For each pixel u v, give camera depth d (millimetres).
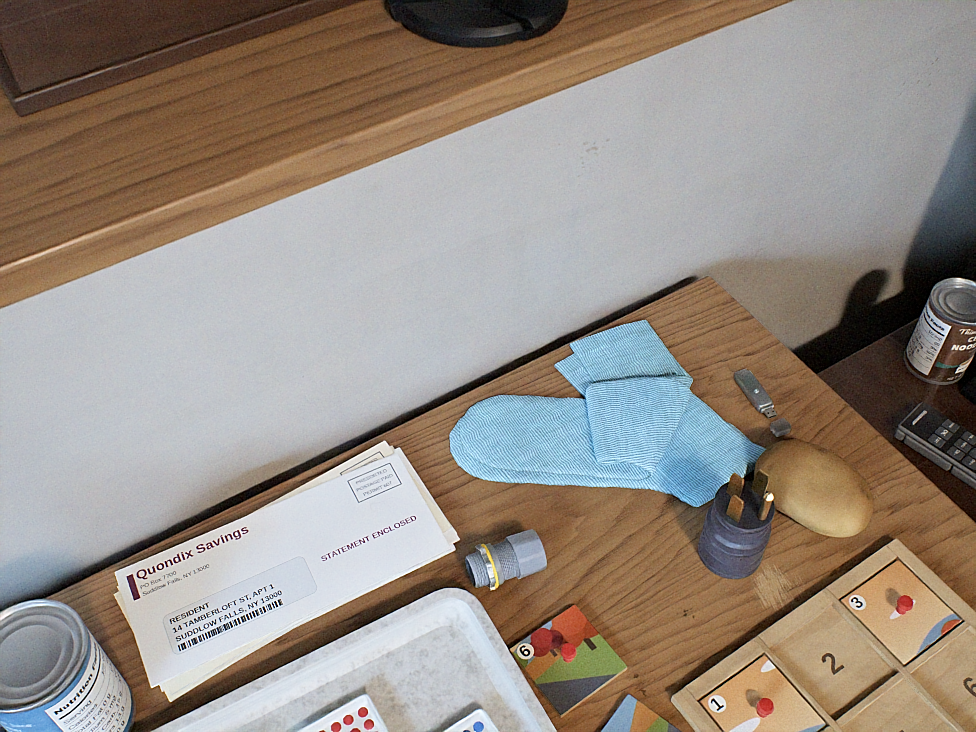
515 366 984
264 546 808
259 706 730
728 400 910
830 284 1233
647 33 474
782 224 1077
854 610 767
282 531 817
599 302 989
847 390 1137
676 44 489
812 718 715
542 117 779
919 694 728
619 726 718
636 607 783
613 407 885
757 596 787
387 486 843
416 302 843
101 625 781
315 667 739
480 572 773
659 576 800
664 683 744
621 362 932
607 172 864
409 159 734
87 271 395
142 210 393
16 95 426
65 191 401
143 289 683
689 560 808
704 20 488
